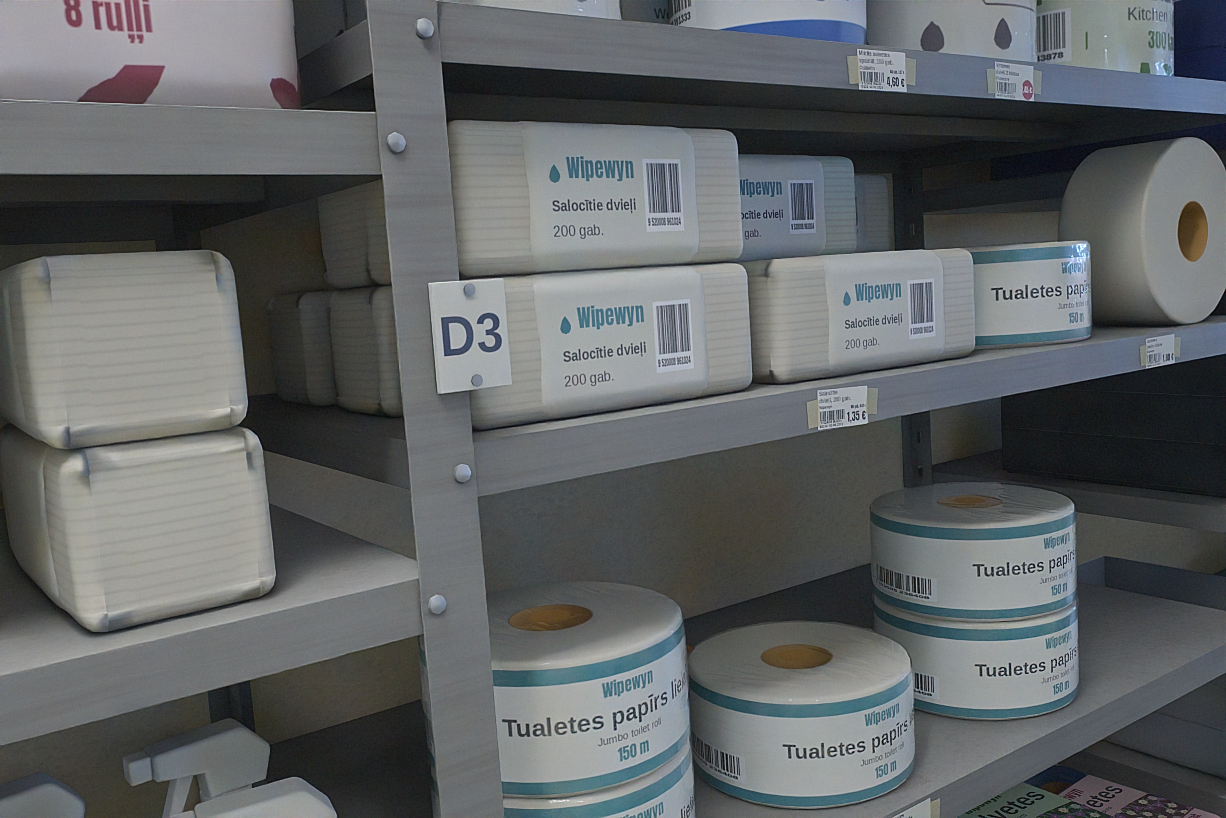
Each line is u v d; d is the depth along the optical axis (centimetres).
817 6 80.0
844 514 152.1
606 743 70.6
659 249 71.1
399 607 59.0
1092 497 137.0
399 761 99.6
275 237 103.5
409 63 57.1
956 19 94.3
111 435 52.1
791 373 79.3
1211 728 132.6
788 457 145.1
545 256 65.9
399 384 74.3
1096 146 134.3
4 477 64.5
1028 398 147.5
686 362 72.6
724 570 139.5
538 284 66.0
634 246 69.8
